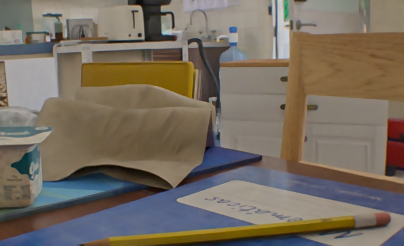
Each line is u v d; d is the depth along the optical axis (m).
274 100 2.184
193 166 0.427
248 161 0.461
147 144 0.452
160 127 0.446
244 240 0.255
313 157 2.157
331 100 2.071
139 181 0.393
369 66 0.556
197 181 0.372
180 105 0.518
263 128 2.231
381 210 0.288
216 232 0.251
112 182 0.398
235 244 0.251
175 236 0.249
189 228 0.276
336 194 0.324
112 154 0.458
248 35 4.337
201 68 4.312
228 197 0.330
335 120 2.079
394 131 3.120
